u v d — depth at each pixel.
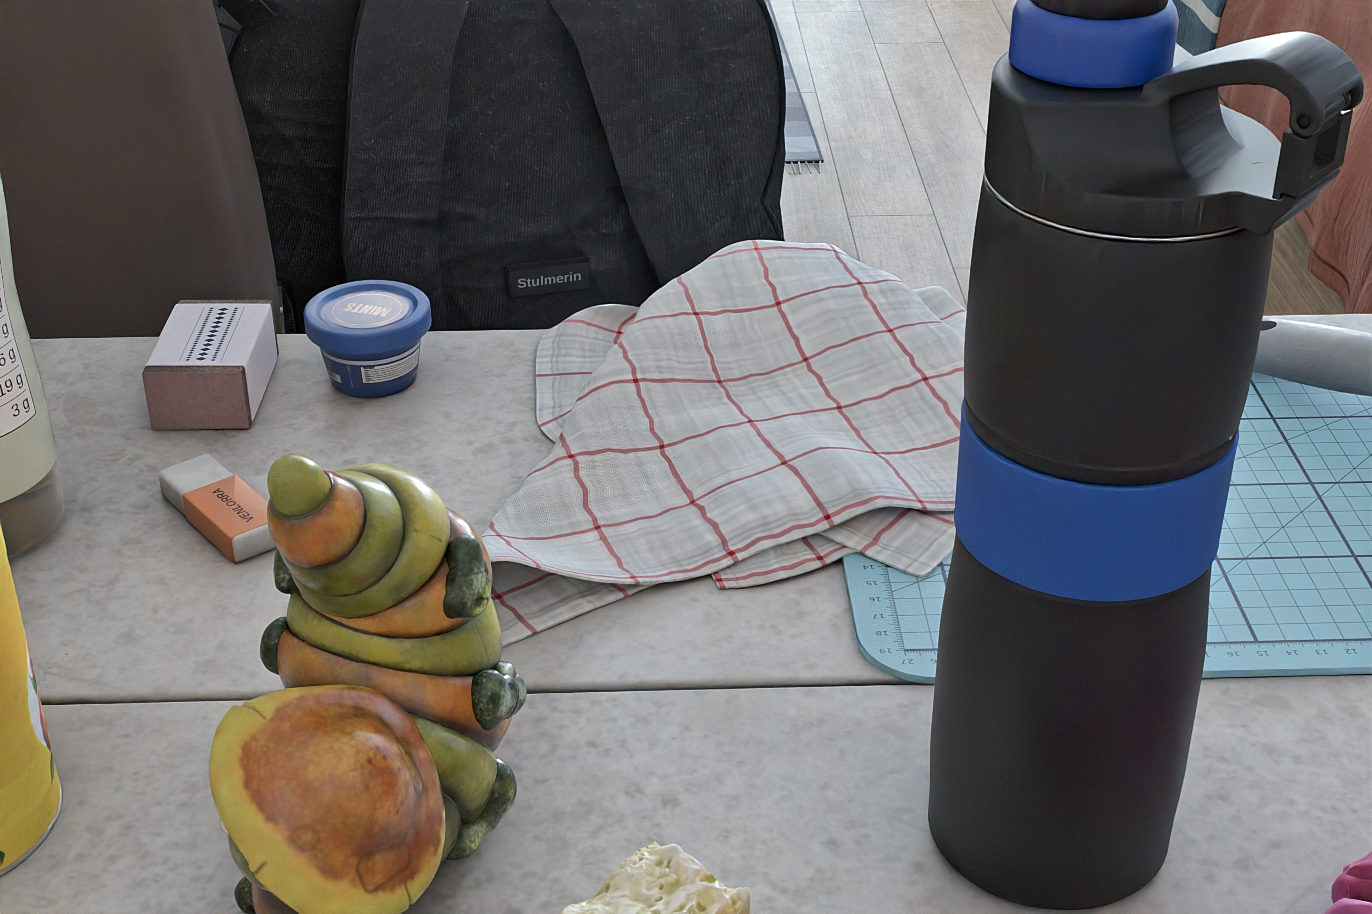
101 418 0.790
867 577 0.685
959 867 0.556
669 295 0.827
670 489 0.734
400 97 1.041
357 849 0.495
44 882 0.559
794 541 0.701
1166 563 0.486
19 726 0.553
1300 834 0.575
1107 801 0.523
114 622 0.668
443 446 0.770
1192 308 0.446
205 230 0.975
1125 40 0.438
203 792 0.593
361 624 0.537
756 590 0.683
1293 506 0.724
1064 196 0.438
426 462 0.759
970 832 0.545
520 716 0.623
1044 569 0.489
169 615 0.672
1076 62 0.441
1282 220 0.436
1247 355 0.466
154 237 0.975
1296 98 0.416
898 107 3.133
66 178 0.954
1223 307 0.450
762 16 1.100
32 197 0.959
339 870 0.494
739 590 0.683
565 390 0.805
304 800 0.489
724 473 0.733
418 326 0.791
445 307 1.152
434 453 0.765
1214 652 0.646
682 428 0.763
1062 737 0.511
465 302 1.153
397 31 1.021
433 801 0.525
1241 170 0.445
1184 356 0.452
